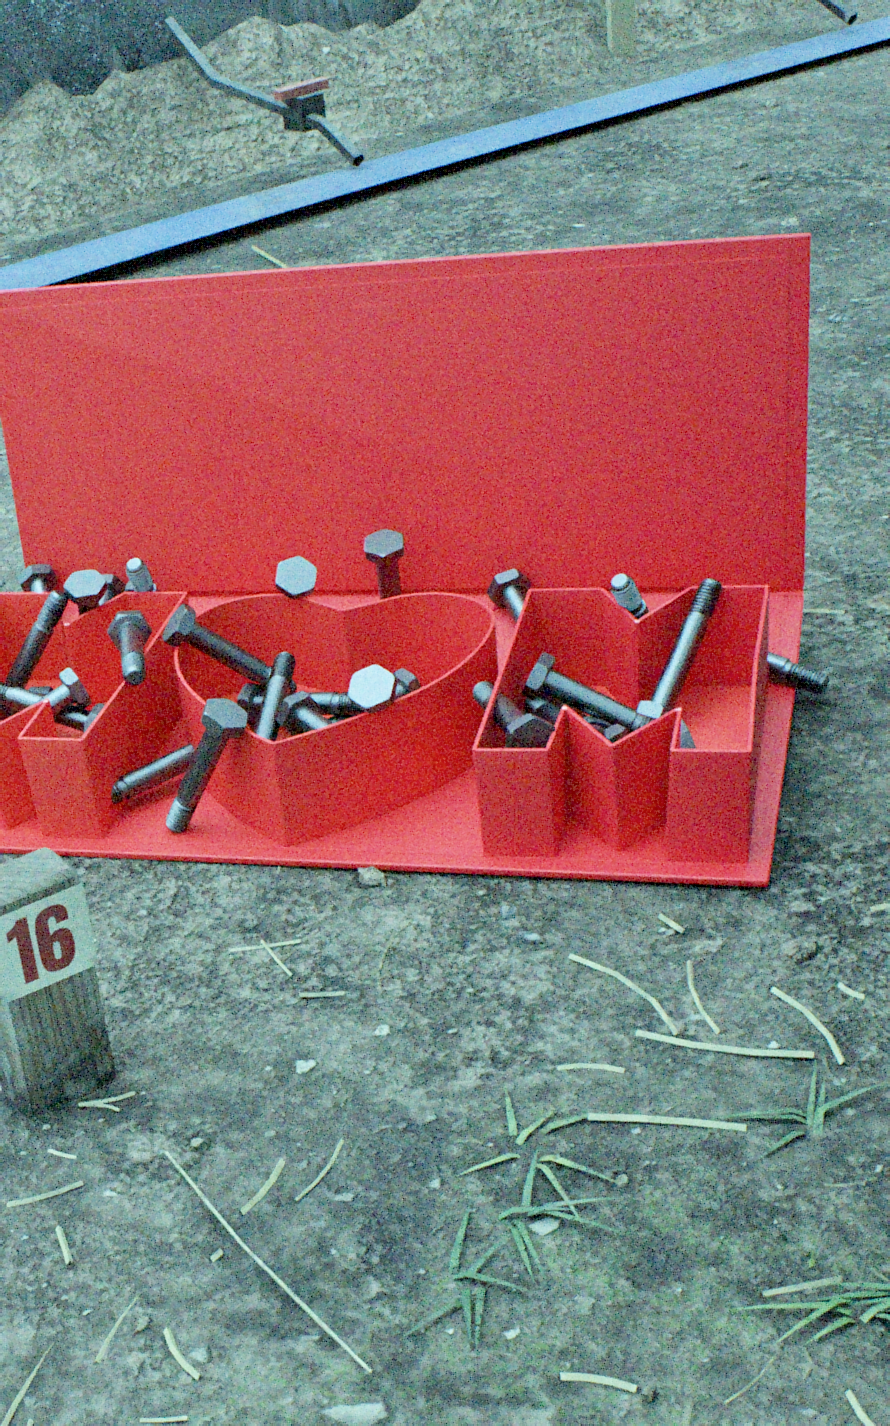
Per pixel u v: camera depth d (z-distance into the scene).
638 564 1.105
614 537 1.102
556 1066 0.827
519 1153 0.788
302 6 2.409
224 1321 0.740
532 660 1.067
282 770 0.978
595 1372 0.686
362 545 1.160
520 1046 0.844
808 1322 0.686
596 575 1.117
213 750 0.991
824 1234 0.720
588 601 1.047
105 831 1.042
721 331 1.027
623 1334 0.698
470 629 1.070
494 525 1.124
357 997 0.894
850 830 0.934
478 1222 0.760
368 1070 0.850
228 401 1.147
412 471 1.127
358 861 0.979
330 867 0.986
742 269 1.008
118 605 1.147
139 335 1.147
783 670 1.036
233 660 1.083
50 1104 0.866
